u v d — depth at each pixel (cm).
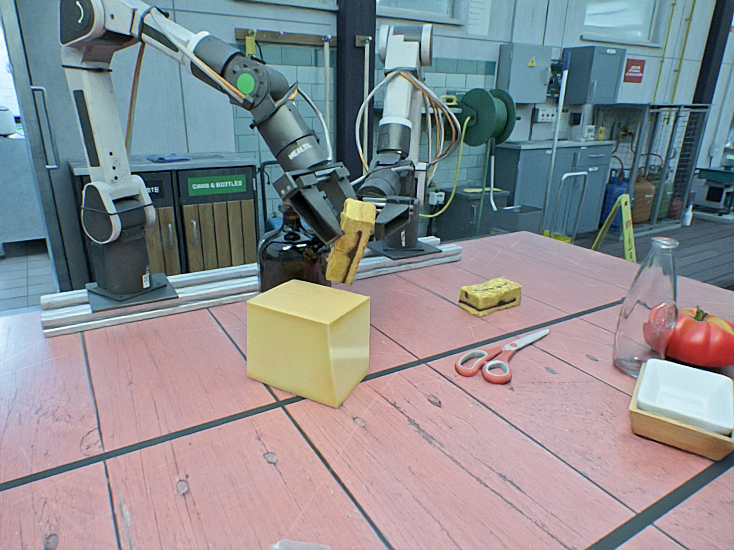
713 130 594.5
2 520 43.1
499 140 366.7
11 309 300.0
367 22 311.6
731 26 546.4
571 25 418.8
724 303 92.2
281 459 50.9
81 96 71.5
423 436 54.7
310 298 62.1
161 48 65.2
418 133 100.2
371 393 62.4
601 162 441.6
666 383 60.5
